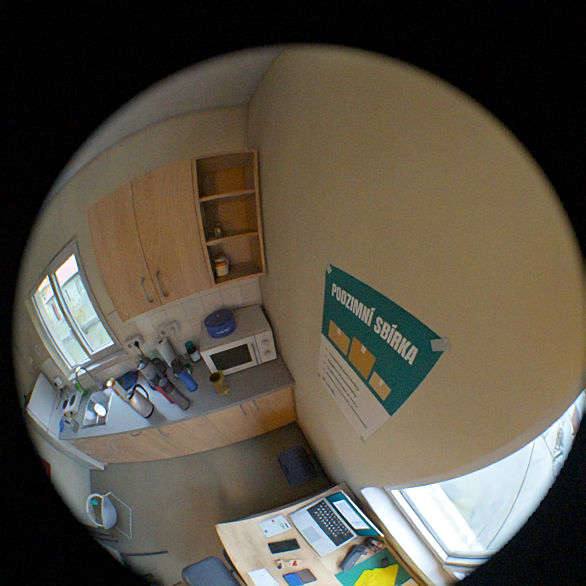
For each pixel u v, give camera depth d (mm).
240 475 1230
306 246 426
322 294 433
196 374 1089
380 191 173
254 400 1076
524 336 67
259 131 387
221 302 1168
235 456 1380
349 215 249
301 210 381
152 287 622
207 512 854
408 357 234
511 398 81
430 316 182
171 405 874
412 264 183
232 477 1202
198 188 497
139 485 803
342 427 564
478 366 127
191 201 496
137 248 477
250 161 535
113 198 253
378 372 312
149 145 260
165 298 690
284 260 610
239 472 1253
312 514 559
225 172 635
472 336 131
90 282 513
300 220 405
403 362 246
